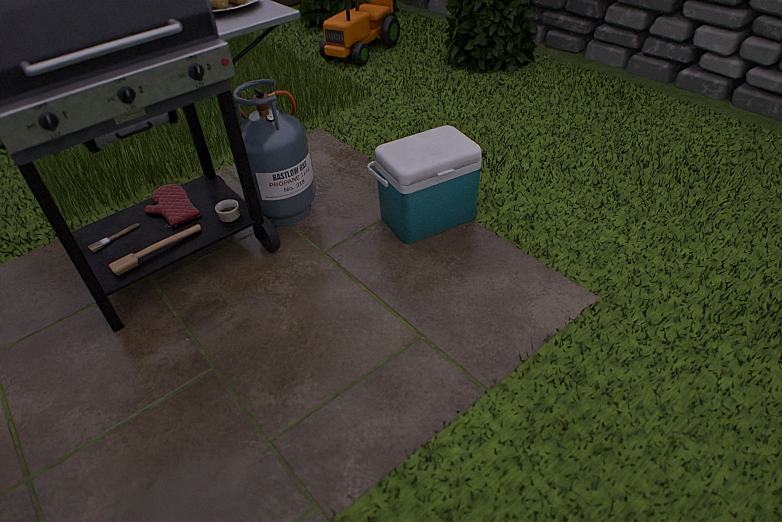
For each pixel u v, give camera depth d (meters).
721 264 1.987
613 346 1.734
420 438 1.522
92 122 1.430
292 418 1.591
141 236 2.014
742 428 1.487
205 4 1.530
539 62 3.516
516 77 3.353
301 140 2.106
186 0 1.500
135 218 2.105
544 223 2.233
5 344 1.865
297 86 3.254
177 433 1.569
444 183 2.056
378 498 1.399
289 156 2.080
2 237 2.342
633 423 1.522
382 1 3.761
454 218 2.205
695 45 3.047
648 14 3.196
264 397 1.652
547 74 3.367
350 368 1.720
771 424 1.490
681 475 1.397
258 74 3.376
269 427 1.572
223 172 2.663
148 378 1.726
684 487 1.358
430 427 1.546
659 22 3.134
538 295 1.920
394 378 1.682
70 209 2.470
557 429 1.522
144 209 2.119
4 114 1.285
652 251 2.061
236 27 1.643
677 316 1.794
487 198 2.387
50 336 1.885
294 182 2.159
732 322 1.781
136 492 1.435
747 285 1.906
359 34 3.559
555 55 3.569
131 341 1.850
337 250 2.164
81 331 1.897
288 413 1.605
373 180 2.537
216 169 2.690
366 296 1.960
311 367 1.730
